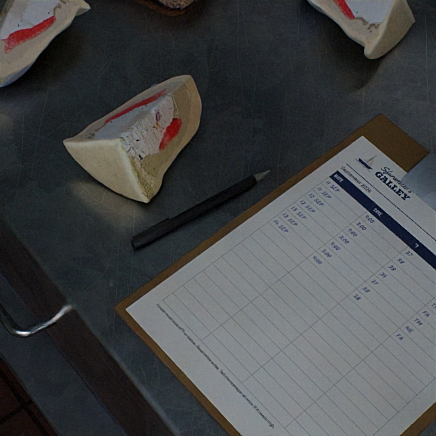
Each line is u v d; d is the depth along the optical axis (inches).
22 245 31.00
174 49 35.95
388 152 33.43
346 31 35.23
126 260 30.65
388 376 28.54
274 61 35.83
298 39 36.54
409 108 34.83
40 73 34.97
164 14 36.90
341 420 27.69
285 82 35.26
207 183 32.51
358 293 30.10
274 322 29.39
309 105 34.69
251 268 30.44
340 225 31.53
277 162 33.15
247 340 29.00
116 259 30.65
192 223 31.56
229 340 28.97
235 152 33.32
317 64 35.85
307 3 37.67
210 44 36.18
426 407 28.04
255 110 34.44
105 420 54.11
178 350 28.71
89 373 33.13
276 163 33.13
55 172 32.48
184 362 28.50
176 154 32.60
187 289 29.90
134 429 31.86
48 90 34.52
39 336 56.87
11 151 32.90
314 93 35.03
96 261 30.57
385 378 28.50
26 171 32.45
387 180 32.66
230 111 34.36
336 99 34.91
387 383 28.41
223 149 33.37
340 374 28.51
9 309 57.79
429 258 30.96
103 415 54.27
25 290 34.81
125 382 29.10
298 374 28.44
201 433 27.50
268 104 34.63
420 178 32.50
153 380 28.35
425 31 37.09
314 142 33.73
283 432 27.40
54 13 34.64
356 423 27.66
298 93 34.99
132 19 36.73
